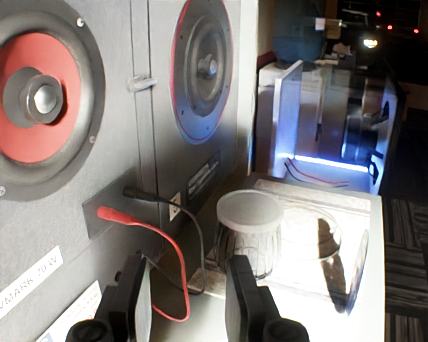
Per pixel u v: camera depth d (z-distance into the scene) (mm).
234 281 110
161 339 406
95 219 348
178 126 493
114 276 402
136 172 414
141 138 411
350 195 731
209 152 630
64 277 317
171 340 405
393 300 1567
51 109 255
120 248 407
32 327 280
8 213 245
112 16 316
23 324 269
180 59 461
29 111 238
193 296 475
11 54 226
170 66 439
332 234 598
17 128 253
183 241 588
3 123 236
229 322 117
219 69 599
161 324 428
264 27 1949
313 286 484
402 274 1732
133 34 354
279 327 89
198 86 552
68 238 317
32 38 237
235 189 752
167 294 477
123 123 372
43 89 244
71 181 310
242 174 810
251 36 670
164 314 405
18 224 256
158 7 386
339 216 650
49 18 237
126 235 415
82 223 334
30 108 238
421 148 3406
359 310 438
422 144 3514
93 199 340
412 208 2340
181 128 503
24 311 269
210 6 516
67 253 318
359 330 412
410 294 1593
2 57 217
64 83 286
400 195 2501
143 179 432
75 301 317
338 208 676
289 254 551
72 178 310
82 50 279
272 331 89
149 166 440
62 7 251
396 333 1383
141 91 391
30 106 237
